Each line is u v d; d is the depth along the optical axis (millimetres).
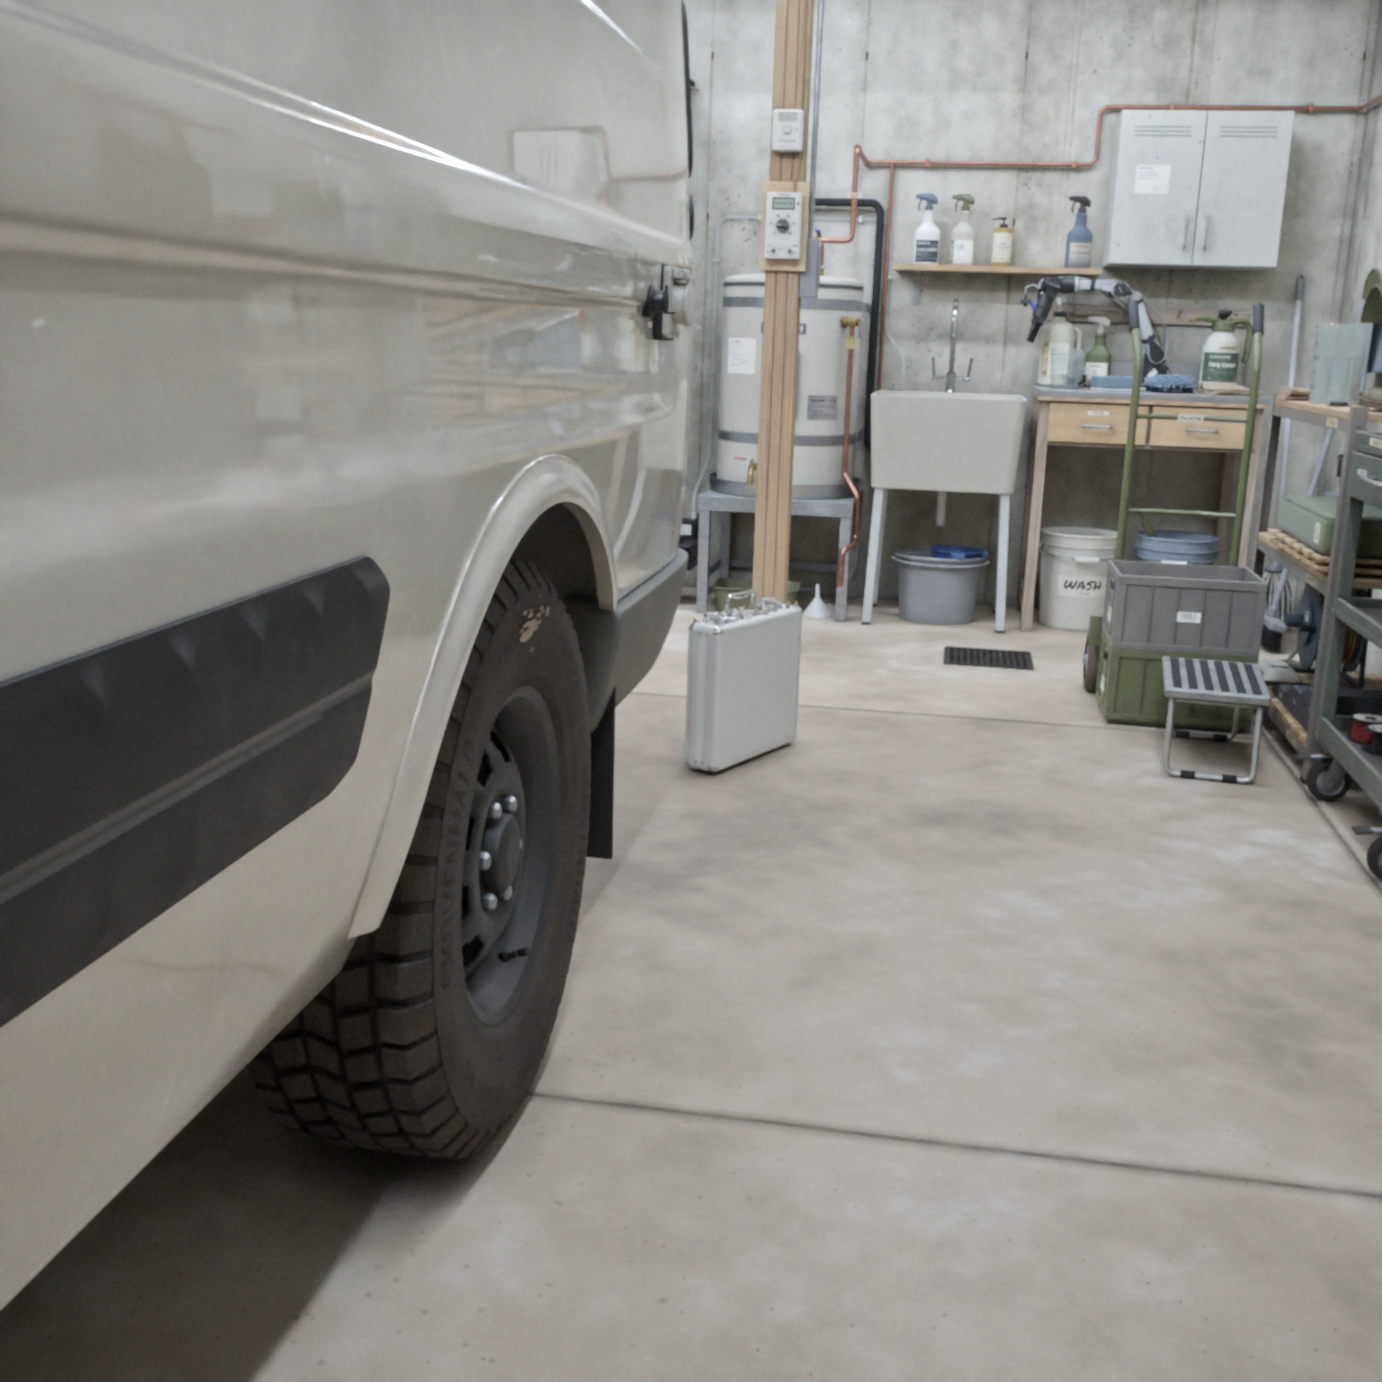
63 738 828
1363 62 5432
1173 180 5390
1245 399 5214
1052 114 5658
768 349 4768
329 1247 1719
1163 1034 2322
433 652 1466
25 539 806
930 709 4332
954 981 2490
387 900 1453
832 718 4193
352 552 1238
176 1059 1079
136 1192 1815
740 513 6216
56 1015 886
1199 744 4043
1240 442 5258
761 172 5895
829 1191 1865
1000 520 5418
